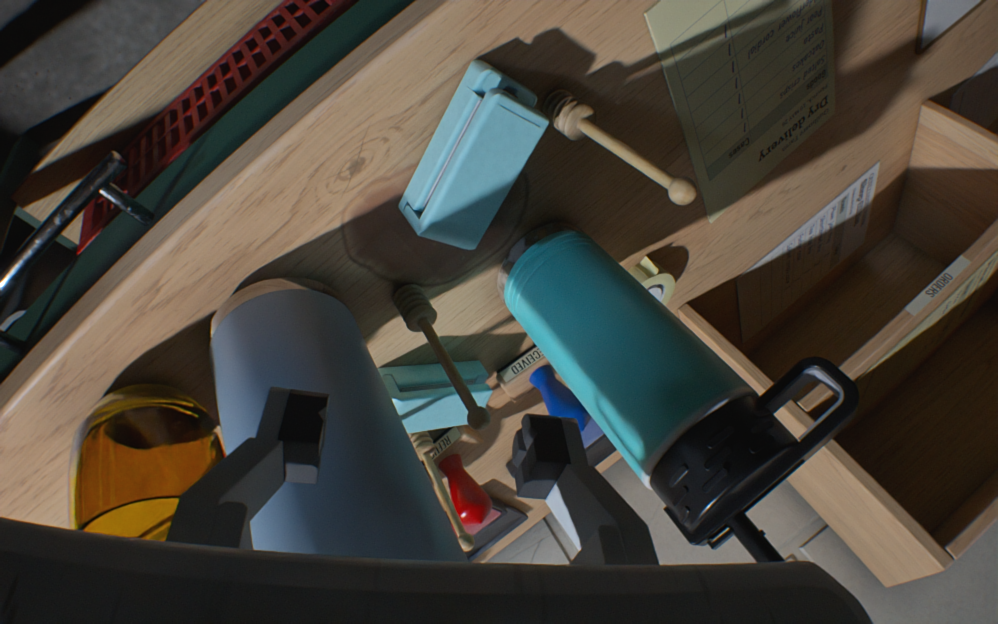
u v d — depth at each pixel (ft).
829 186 1.673
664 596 0.339
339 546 0.571
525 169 1.040
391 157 0.888
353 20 1.049
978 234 1.768
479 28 0.815
